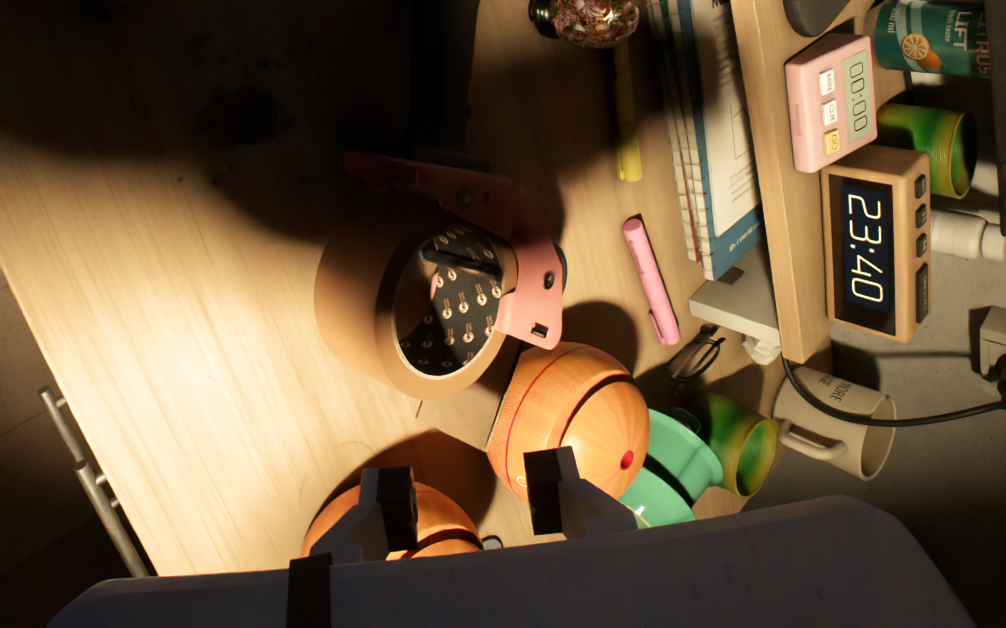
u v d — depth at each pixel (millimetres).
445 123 420
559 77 532
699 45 573
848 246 535
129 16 360
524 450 444
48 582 998
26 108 333
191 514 380
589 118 551
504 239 428
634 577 162
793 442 676
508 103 504
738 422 599
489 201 414
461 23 430
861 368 799
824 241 551
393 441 457
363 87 439
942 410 737
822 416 690
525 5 511
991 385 650
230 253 393
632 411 457
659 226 605
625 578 163
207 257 386
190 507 380
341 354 396
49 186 339
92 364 351
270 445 407
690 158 588
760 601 152
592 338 562
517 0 507
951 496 761
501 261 425
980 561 759
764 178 525
